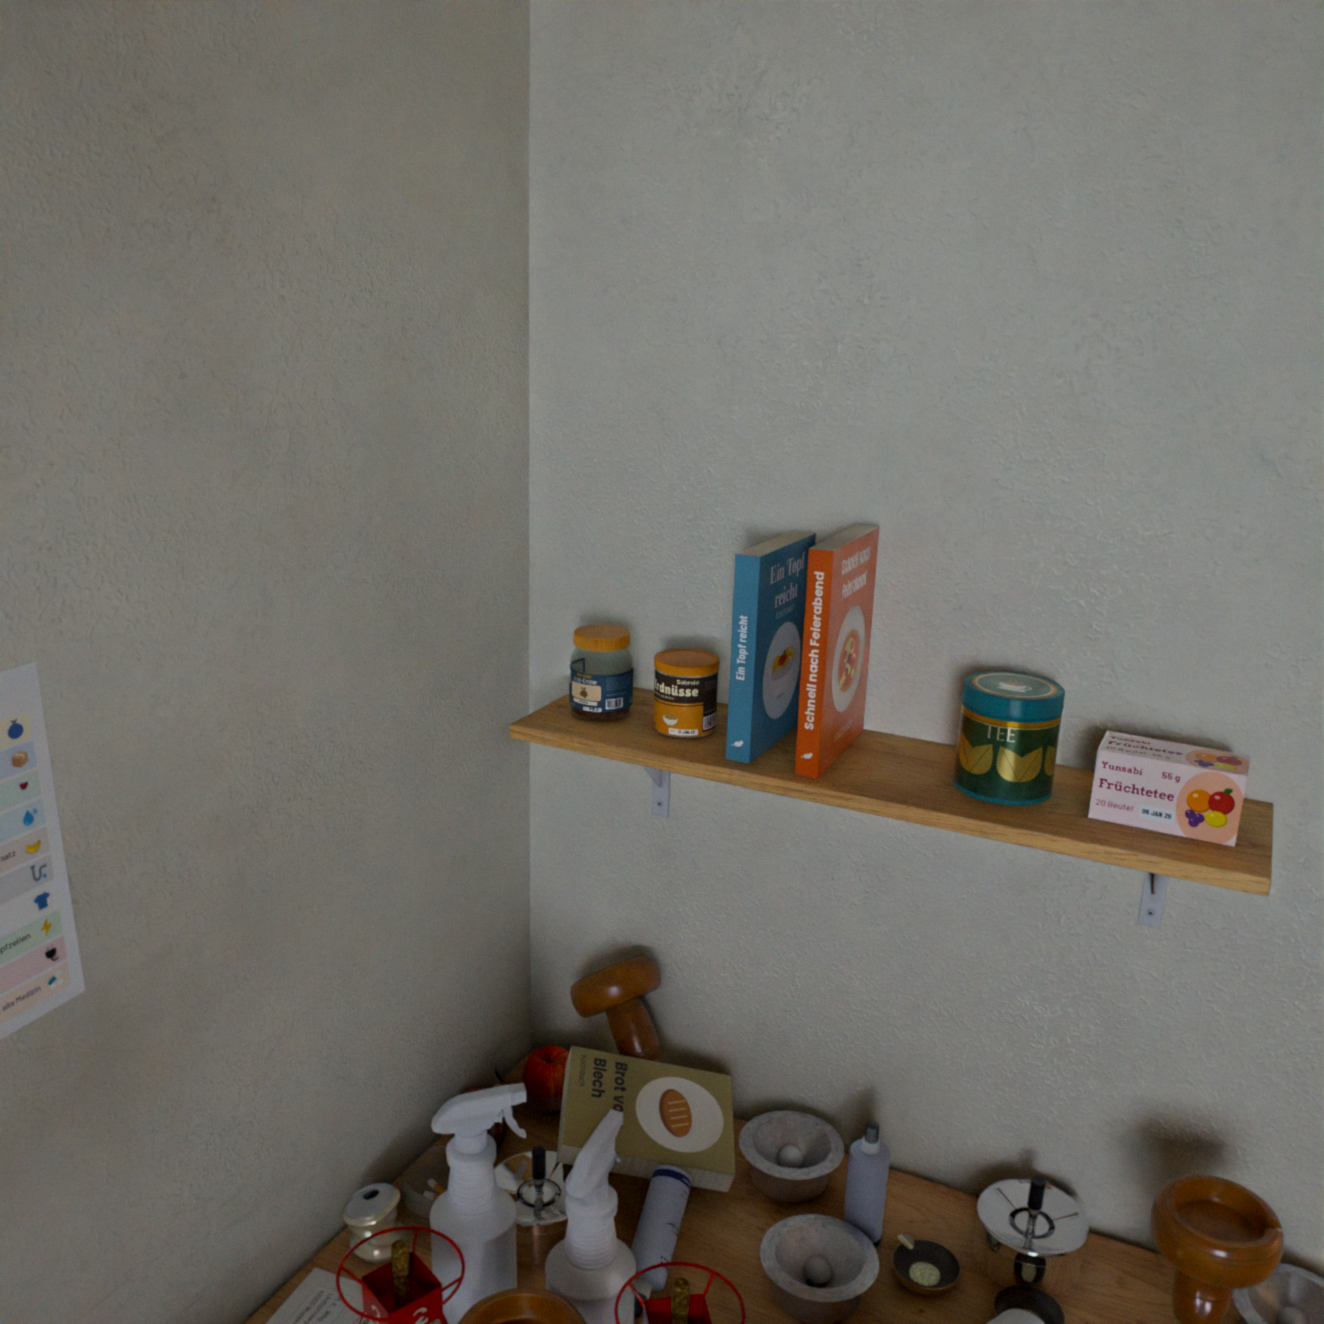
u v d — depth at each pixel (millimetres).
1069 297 1203
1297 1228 1330
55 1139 1022
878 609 1374
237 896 1181
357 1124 1418
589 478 1499
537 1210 1364
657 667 1360
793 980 1547
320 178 1131
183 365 1023
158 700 1056
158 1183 1140
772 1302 1311
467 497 1425
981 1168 1492
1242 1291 1268
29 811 952
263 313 1095
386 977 1427
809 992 1541
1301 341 1121
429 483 1356
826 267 1304
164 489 1026
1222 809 1123
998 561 1300
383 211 1216
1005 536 1290
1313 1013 1266
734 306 1361
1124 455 1216
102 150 918
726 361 1382
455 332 1355
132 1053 1088
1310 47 1058
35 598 930
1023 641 1309
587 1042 1728
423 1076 1531
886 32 1216
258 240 1075
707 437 1415
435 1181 1458
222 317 1053
